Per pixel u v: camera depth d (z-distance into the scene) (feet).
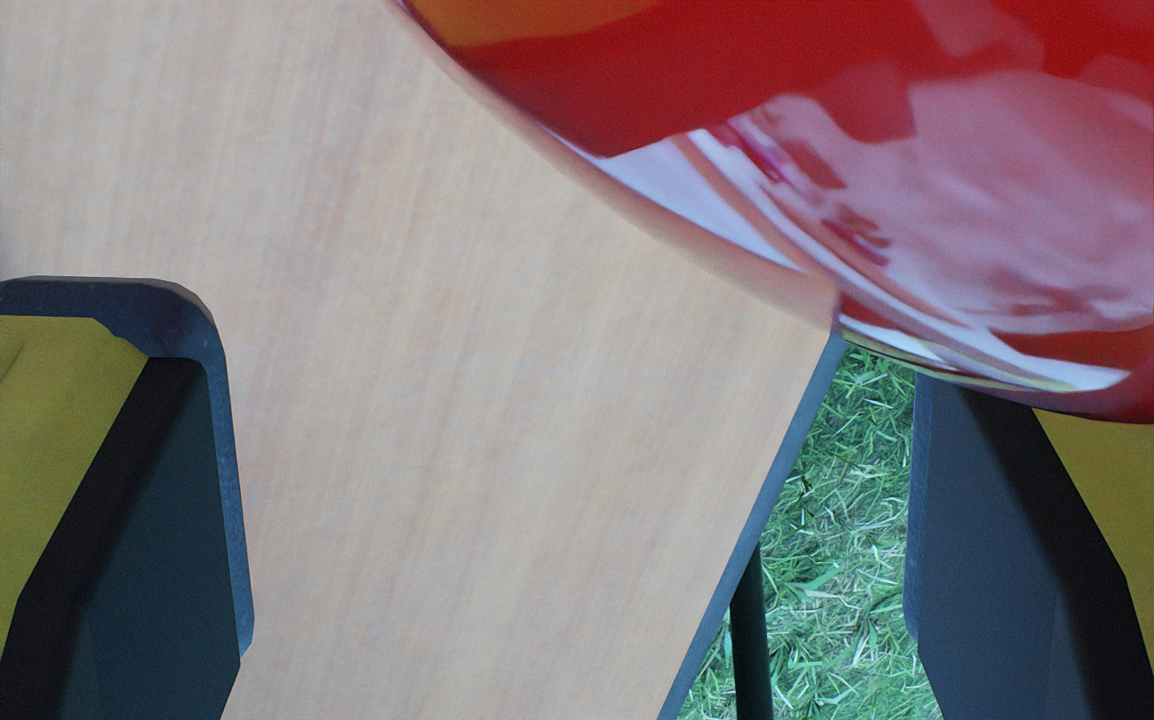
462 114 0.766
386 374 0.846
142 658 0.327
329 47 0.722
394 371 0.846
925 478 0.375
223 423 0.371
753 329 0.916
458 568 0.952
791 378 0.951
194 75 0.708
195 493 0.354
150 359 0.357
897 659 6.416
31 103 0.690
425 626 0.973
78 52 0.683
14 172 0.706
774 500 1.026
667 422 0.938
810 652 6.185
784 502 5.599
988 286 0.170
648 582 1.018
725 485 0.987
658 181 0.181
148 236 0.748
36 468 0.322
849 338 0.202
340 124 0.747
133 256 0.752
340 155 0.757
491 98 0.195
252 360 0.811
